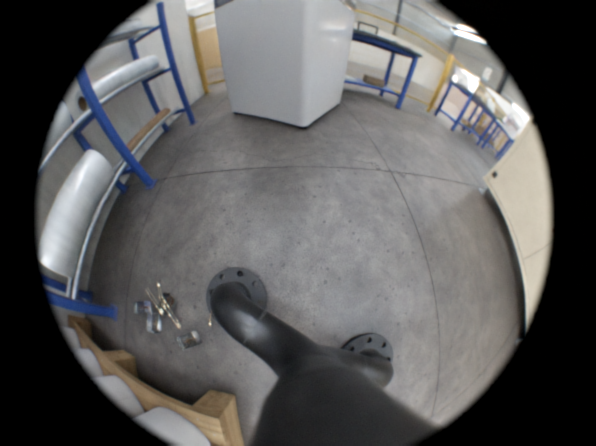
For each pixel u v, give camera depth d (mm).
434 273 454
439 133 1220
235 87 816
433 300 399
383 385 161
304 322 395
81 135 226
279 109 835
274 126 922
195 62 1130
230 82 792
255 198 616
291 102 757
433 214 600
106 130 288
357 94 1507
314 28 369
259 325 228
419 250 507
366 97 1477
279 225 557
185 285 429
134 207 586
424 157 857
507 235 523
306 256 501
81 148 273
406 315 386
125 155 436
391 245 521
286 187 647
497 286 353
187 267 461
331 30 441
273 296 434
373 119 1088
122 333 273
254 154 762
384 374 174
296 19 333
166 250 486
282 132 879
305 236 537
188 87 1201
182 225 544
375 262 489
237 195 623
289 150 780
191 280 440
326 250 512
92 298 294
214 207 591
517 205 354
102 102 230
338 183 667
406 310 395
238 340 217
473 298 364
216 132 906
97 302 297
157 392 134
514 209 386
